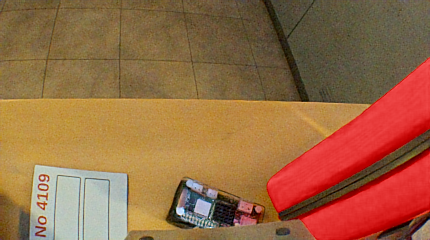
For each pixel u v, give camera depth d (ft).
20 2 3.784
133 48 4.032
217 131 0.906
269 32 5.080
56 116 0.765
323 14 3.850
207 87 4.111
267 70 4.622
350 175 0.559
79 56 3.705
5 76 3.211
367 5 3.083
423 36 2.401
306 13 4.201
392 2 2.723
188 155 0.842
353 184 0.544
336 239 0.605
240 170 0.870
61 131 0.751
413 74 0.441
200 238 0.408
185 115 0.897
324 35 3.868
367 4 3.081
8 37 3.460
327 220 0.616
